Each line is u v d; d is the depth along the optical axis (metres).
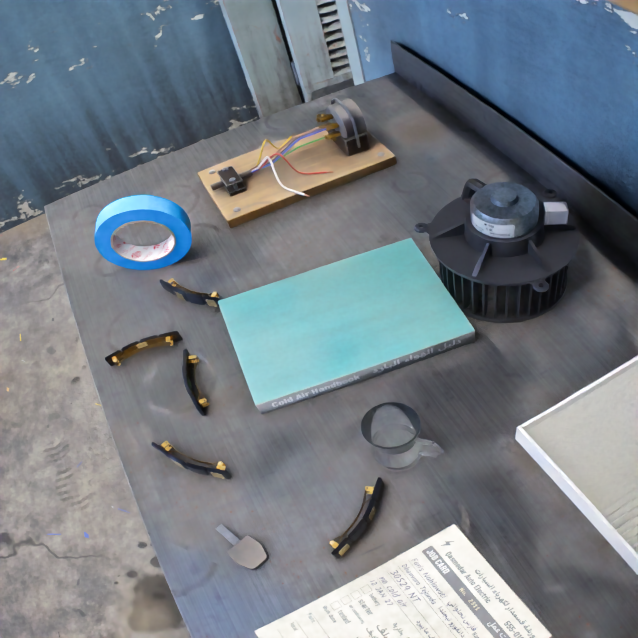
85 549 1.568
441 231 0.714
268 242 0.881
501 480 0.618
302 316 0.760
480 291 0.768
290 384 0.704
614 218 0.747
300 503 0.640
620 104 0.645
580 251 0.781
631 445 0.607
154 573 1.502
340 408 0.702
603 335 0.700
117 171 2.493
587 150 0.751
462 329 0.710
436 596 0.556
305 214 0.904
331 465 0.661
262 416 0.712
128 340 0.814
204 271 0.868
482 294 0.703
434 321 0.724
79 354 1.991
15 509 1.673
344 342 0.727
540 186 0.863
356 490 0.639
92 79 2.152
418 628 0.540
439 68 0.982
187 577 0.607
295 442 0.685
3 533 1.629
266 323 0.763
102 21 1.997
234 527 0.634
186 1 2.062
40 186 2.395
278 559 0.606
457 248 0.703
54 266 2.278
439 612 0.546
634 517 0.553
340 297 0.768
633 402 0.619
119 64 2.150
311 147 0.971
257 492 0.655
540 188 0.861
